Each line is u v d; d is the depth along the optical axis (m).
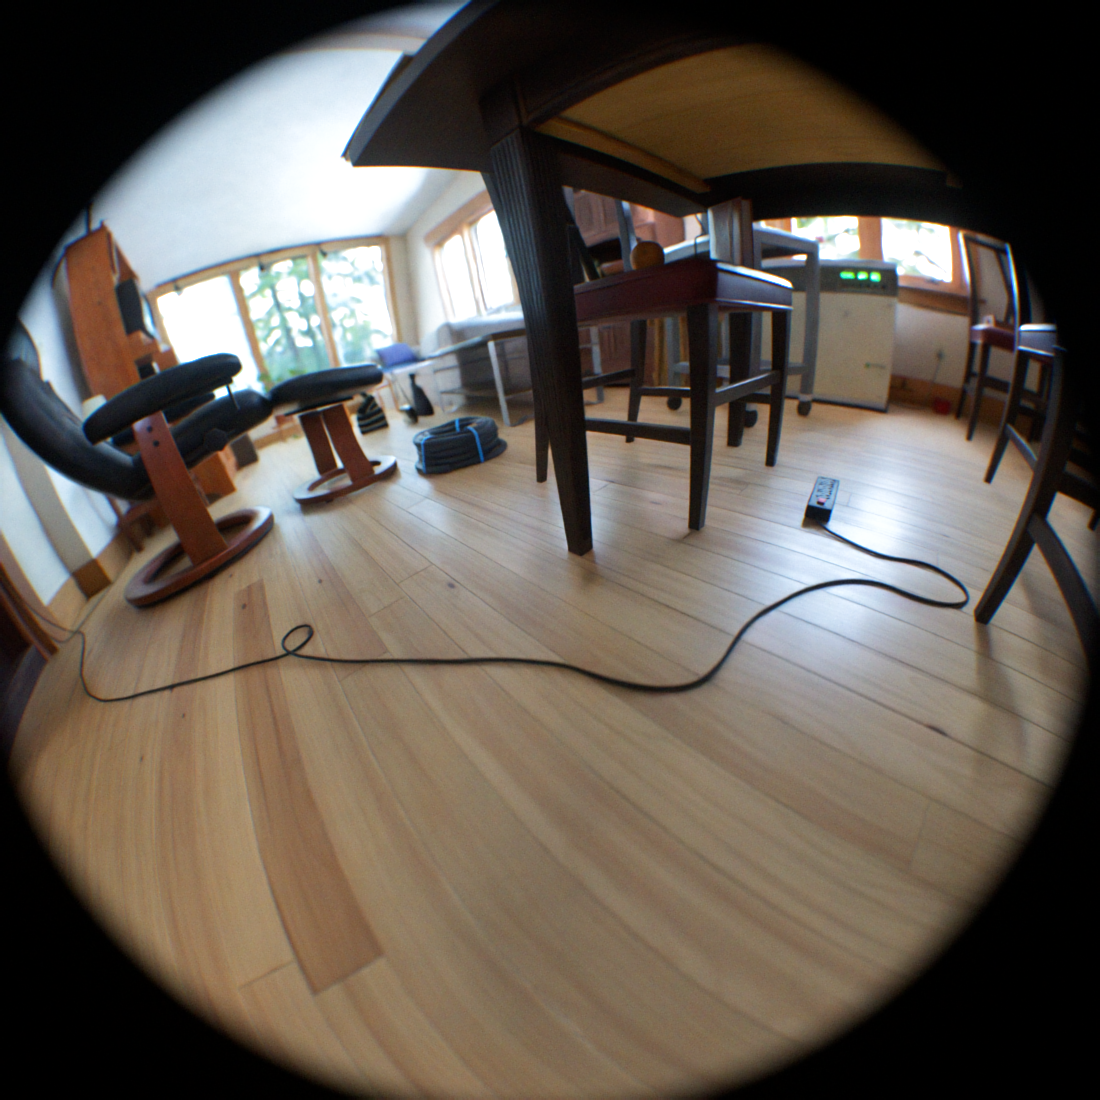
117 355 1.126
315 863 0.261
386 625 0.557
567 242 0.375
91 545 0.978
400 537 0.830
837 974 0.119
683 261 0.413
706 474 0.578
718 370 1.153
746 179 0.519
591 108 0.250
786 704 0.329
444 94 0.241
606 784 0.304
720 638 0.423
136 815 0.278
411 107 0.253
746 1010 0.124
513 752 0.347
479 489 1.012
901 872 0.161
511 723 0.377
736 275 0.433
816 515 0.581
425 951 0.198
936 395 1.170
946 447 0.813
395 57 0.842
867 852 0.189
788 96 0.162
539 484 0.965
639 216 1.546
